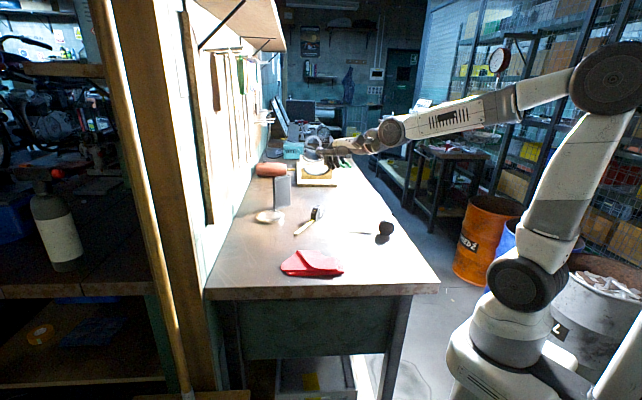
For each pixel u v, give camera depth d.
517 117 0.532
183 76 0.585
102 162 1.189
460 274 2.242
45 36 5.865
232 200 1.053
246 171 1.361
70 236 0.696
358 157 5.699
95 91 1.084
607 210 3.140
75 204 1.073
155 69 0.499
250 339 0.864
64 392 1.340
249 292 0.723
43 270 0.714
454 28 3.917
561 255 0.531
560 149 0.496
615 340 1.255
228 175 0.907
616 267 1.462
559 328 1.400
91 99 5.809
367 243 0.929
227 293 0.718
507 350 0.620
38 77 2.503
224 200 0.855
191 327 0.730
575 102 0.461
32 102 2.491
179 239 0.630
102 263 0.749
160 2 0.486
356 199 1.272
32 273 0.702
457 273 2.271
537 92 0.498
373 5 6.118
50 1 5.358
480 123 0.573
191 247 0.641
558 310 1.393
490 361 0.643
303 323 0.857
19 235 0.840
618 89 0.423
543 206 0.533
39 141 2.591
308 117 3.902
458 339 0.699
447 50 4.018
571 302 1.339
